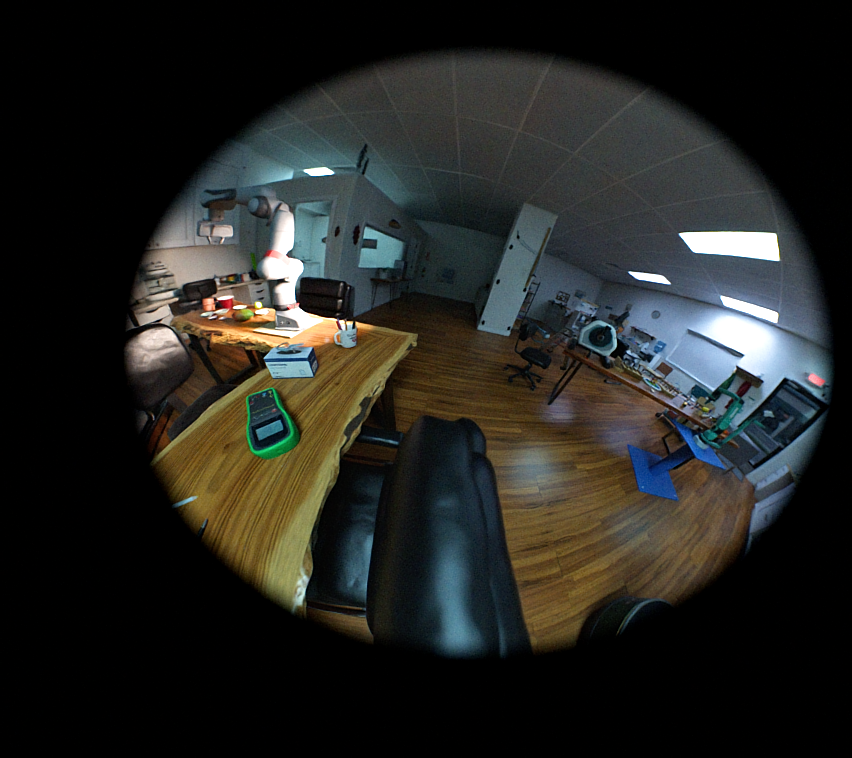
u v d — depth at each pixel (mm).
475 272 5711
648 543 391
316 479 195
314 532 114
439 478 159
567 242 3501
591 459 1155
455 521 115
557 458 1134
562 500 788
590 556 405
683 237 1110
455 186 2021
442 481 156
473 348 2648
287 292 508
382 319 2763
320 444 263
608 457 1189
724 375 1757
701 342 2390
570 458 1147
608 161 692
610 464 1111
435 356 2131
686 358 2740
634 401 2402
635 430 1633
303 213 2317
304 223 2539
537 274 5838
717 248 822
